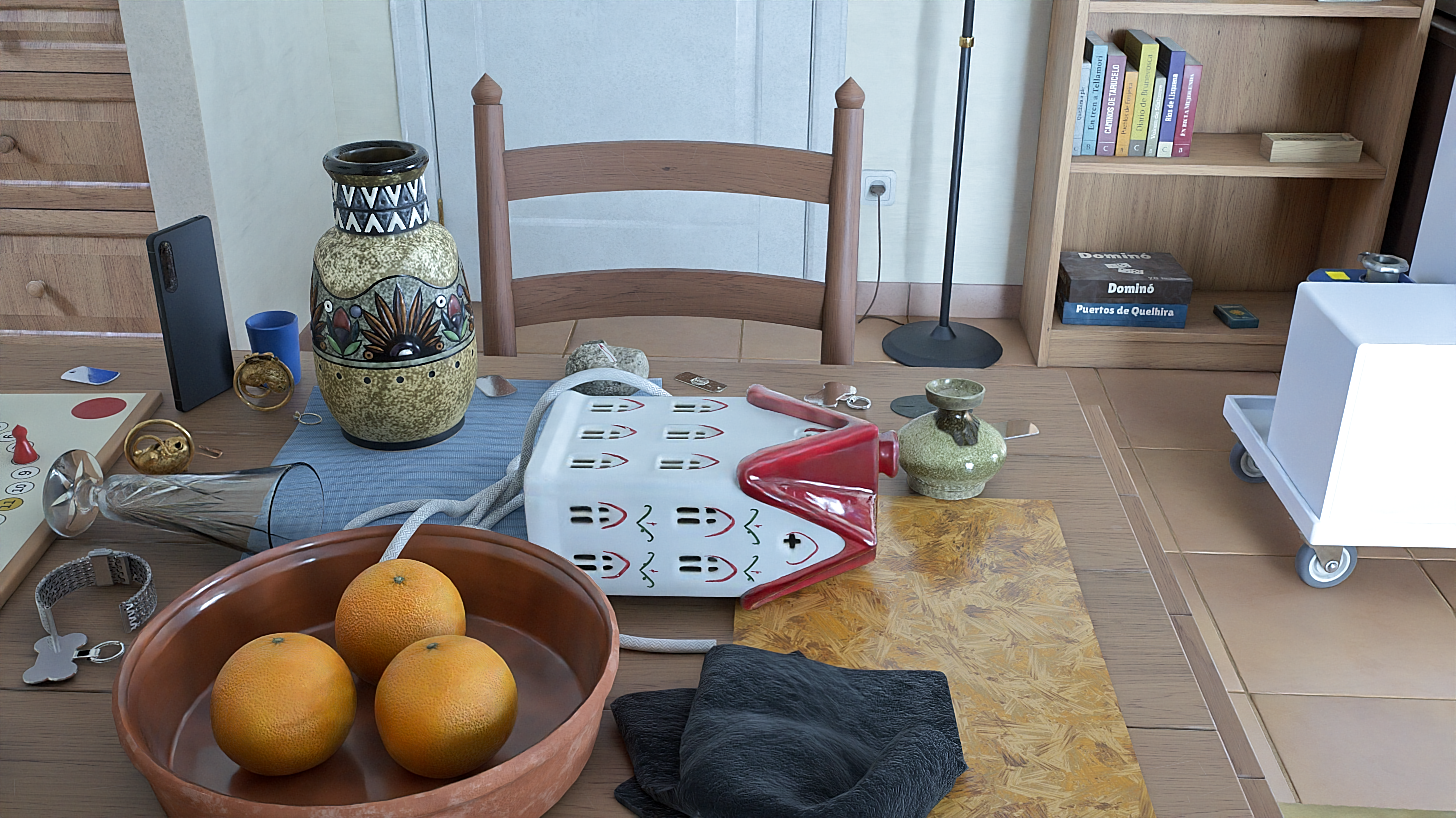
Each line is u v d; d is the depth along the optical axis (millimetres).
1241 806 763
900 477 1096
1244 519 2570
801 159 1429
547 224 3401
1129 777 779
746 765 720
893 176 3298
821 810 686
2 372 1259
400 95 3262
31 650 881
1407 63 2869
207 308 1187
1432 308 2234
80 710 828
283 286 2988
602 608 816
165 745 777
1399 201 3032
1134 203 3292
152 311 2878
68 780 773
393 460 1113
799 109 3252
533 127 3300
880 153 3287
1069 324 3172
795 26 3171
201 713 813
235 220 2717
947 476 1034
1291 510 2320
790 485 892
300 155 3072
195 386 1191
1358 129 3106
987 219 3345
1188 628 974
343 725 756
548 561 868
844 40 3165
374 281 1057
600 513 895
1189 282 3117
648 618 919
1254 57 3136
